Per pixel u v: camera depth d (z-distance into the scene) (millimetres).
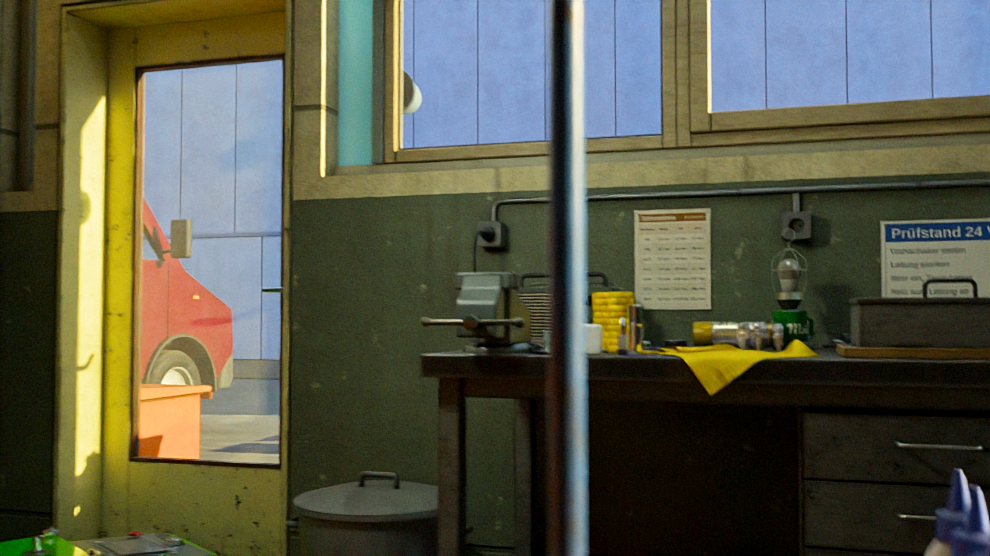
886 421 1773
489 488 2750
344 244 2918
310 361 2938
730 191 2559
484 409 2763
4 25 3357
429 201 2839
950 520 495
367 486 2485
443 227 2823
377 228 2887
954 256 2401
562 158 631
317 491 2482
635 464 2626
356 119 3033
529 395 2000
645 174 2649
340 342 2910
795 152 2607
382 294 2874
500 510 2737
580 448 628
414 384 2831
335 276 2923
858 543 1780
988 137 2465
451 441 2034
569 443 624
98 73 3412
